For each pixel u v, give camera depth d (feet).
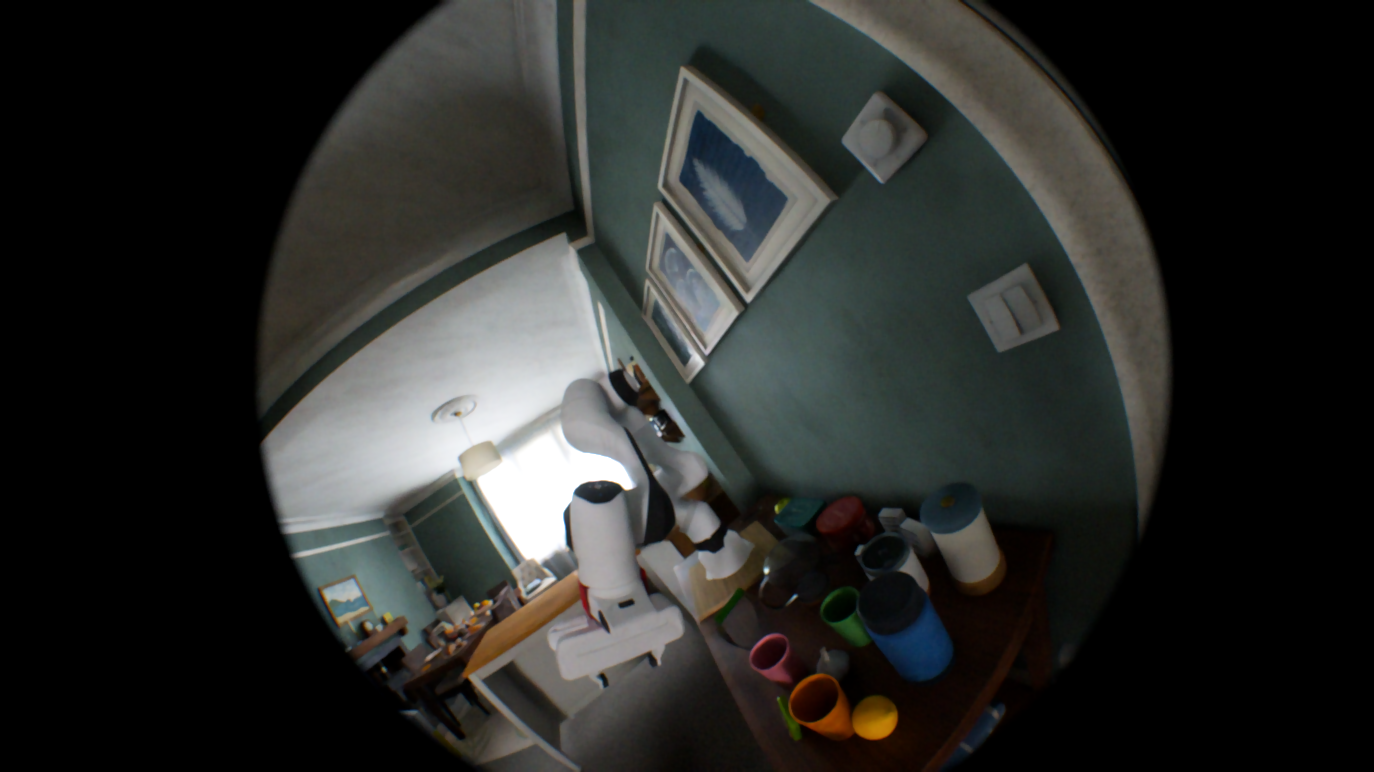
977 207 0.758
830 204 1.224
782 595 1.935
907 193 0.948
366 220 2.428
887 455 1.836
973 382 1.101
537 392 12.742
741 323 2.528
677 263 2.806
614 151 2.611
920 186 0.889
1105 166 0.314
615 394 2.371
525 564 12.514
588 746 3.082
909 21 0.487
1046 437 0.856
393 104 1.603
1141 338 0.393
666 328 4.060
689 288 2.886
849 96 0.868
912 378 1.399
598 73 1.986
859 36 0.665
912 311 1.221
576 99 2.435
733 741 2.561
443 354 6.128
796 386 2.350
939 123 0.690
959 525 0.937
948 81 0.540
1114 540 0.578
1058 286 0.634
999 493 1.164
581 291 8.125
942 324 1.119
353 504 7.244
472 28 1.518
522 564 12.462
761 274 1.925
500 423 12.662
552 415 16.509
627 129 2.205
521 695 3.256
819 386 2.107
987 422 1.108
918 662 0.716
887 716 0.606
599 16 1.465
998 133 0.526
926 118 0.713
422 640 7.127
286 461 3.196
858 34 0.661
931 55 0.519
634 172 2.545
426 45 1.323
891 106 0.749
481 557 12.288
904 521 1.540
